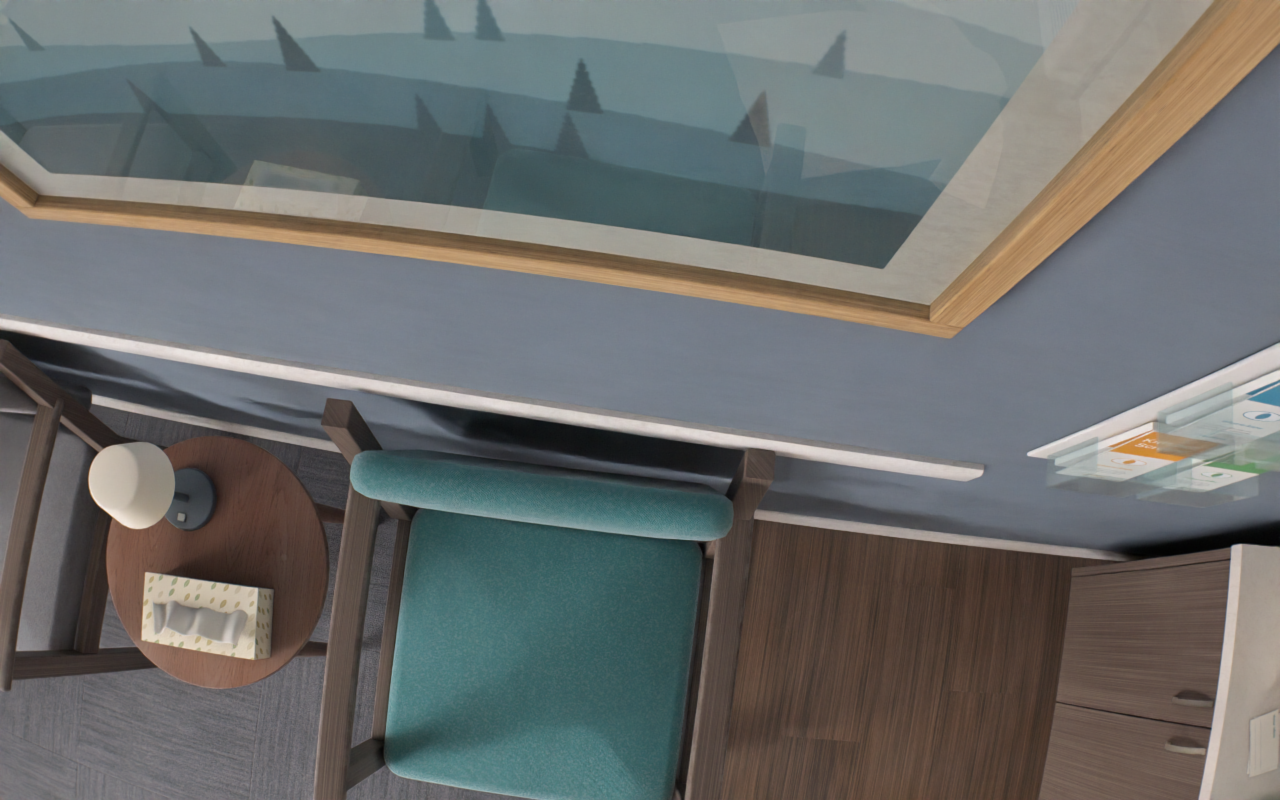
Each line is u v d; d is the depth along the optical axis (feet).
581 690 4.563
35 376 3.997
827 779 5.845
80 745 5.758
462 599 4.678
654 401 3.296
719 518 3.570
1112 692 4.890
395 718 4.547
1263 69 0.870
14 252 2.561
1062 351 2.055
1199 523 4.279
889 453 3.530
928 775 5.845
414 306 2.562
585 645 4.621
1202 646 4.021
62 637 4.649
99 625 4.938
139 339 3.616
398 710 4.555
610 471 5.277
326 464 6.359
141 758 5.764
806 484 4.680
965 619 6.125
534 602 4.677
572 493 3.570
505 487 3.572
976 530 5.648
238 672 4.424
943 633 6.101
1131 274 1.554
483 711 4.529
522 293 2.306
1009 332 2.000
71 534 4.758
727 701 3.927
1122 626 4.977
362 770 4.175
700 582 5.112
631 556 4.770
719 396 3.069
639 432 3.688
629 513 3.559
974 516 5.022
